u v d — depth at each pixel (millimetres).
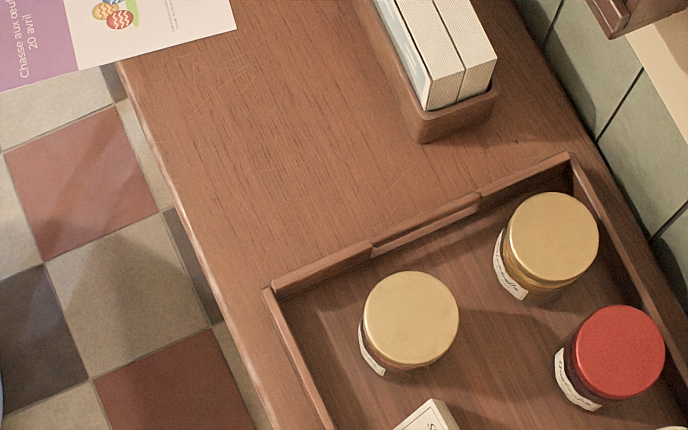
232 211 907
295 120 932
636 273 860
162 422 1666
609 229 870
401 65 889
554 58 956
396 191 916
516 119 938
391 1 847
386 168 922
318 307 880
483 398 863
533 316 883
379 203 913
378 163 923
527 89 946
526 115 939
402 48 870
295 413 861
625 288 878
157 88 937
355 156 924
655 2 664
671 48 749
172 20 954
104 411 1670
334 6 964
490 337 877
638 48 797
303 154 923
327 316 878
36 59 940
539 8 941
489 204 890
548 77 950
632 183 908
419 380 866
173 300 1721
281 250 899
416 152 927
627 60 823
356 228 906
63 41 946
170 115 930
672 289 901
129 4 958
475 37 837
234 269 893
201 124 928
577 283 892
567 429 857
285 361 873
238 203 909
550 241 811
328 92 940
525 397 864
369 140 928
